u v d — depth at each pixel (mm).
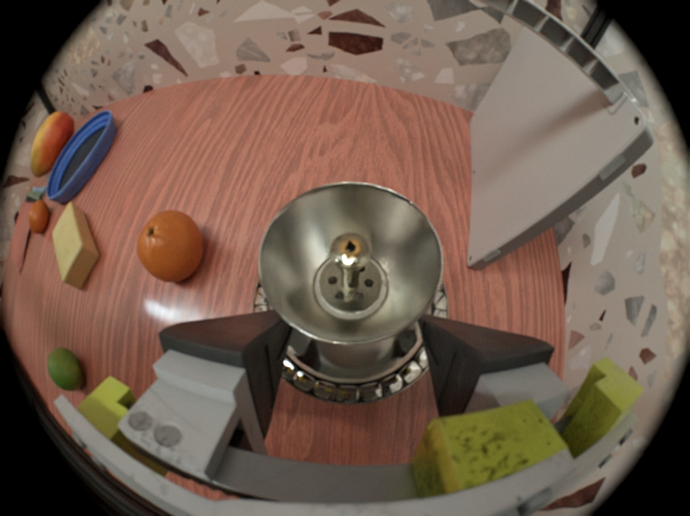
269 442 143
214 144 229
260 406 55
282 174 222
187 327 55
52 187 160
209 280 181
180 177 210
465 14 159
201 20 170
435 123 278
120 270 169
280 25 205
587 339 163
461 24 175
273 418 152
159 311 165
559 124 101
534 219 126
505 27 154
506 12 52
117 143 220
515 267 220
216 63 251
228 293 180
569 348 187
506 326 197
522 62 144
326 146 240
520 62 148
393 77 280
